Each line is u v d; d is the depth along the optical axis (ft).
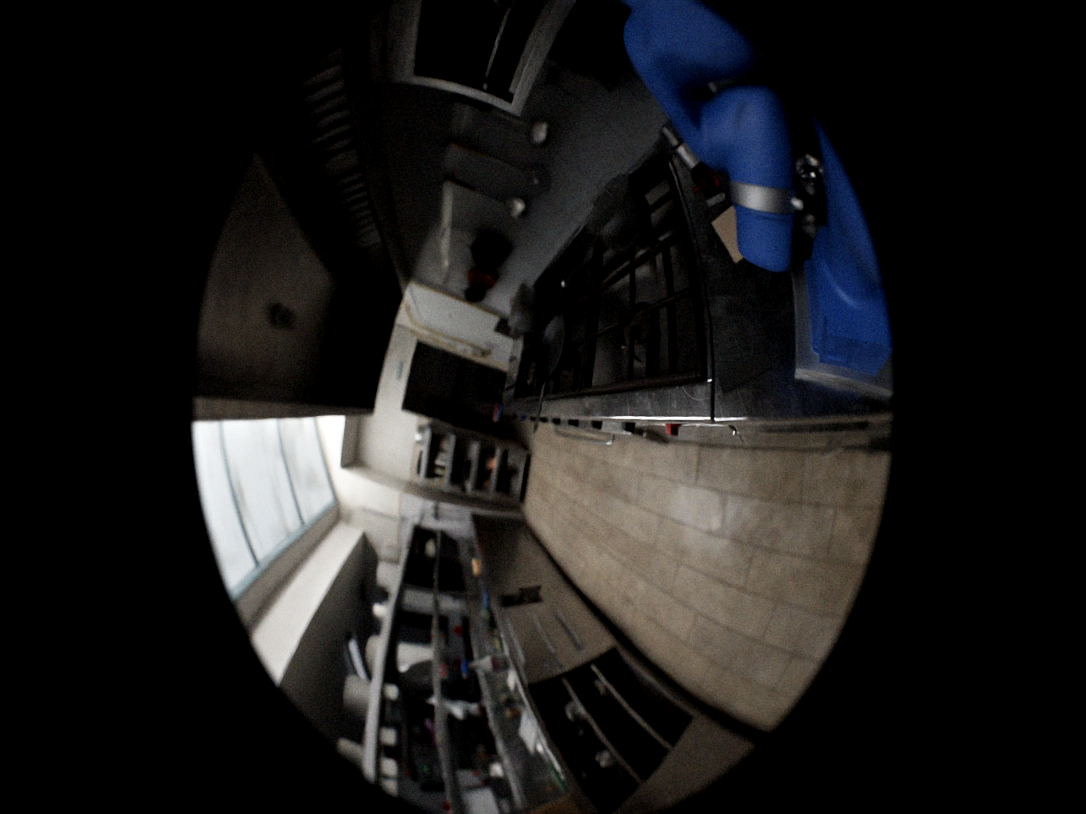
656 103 0.814
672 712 0.990
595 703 1.781
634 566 3.573
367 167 1.190
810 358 0.323
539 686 1.869
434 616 3.293
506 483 9.910
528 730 1.146
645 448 4.218
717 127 0.194
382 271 3.380
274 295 0.909
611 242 1.696
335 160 0.787
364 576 5.075
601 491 5.199
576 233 2.608
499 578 4.547
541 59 0.375
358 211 1.738
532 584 4.500
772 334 0.543
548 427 8.948
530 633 2.909
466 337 8.226
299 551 2.164
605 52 0.536
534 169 1.917
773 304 0.528
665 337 2.050
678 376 1.053
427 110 1.046
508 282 4.393
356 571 4.403
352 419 6.445
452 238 3.028
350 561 4.059
